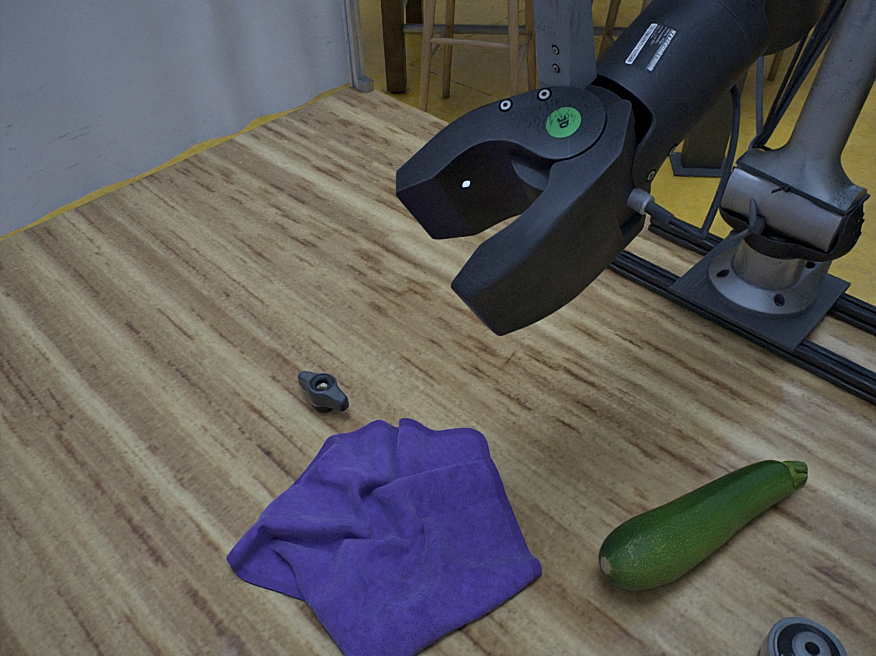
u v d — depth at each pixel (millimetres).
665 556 519
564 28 354
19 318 789
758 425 662
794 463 600
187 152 2517
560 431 662
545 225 357
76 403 699
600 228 389
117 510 612
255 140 1055
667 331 752
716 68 381
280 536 577
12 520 608
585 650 520
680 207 2216
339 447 631
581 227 375
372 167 995
